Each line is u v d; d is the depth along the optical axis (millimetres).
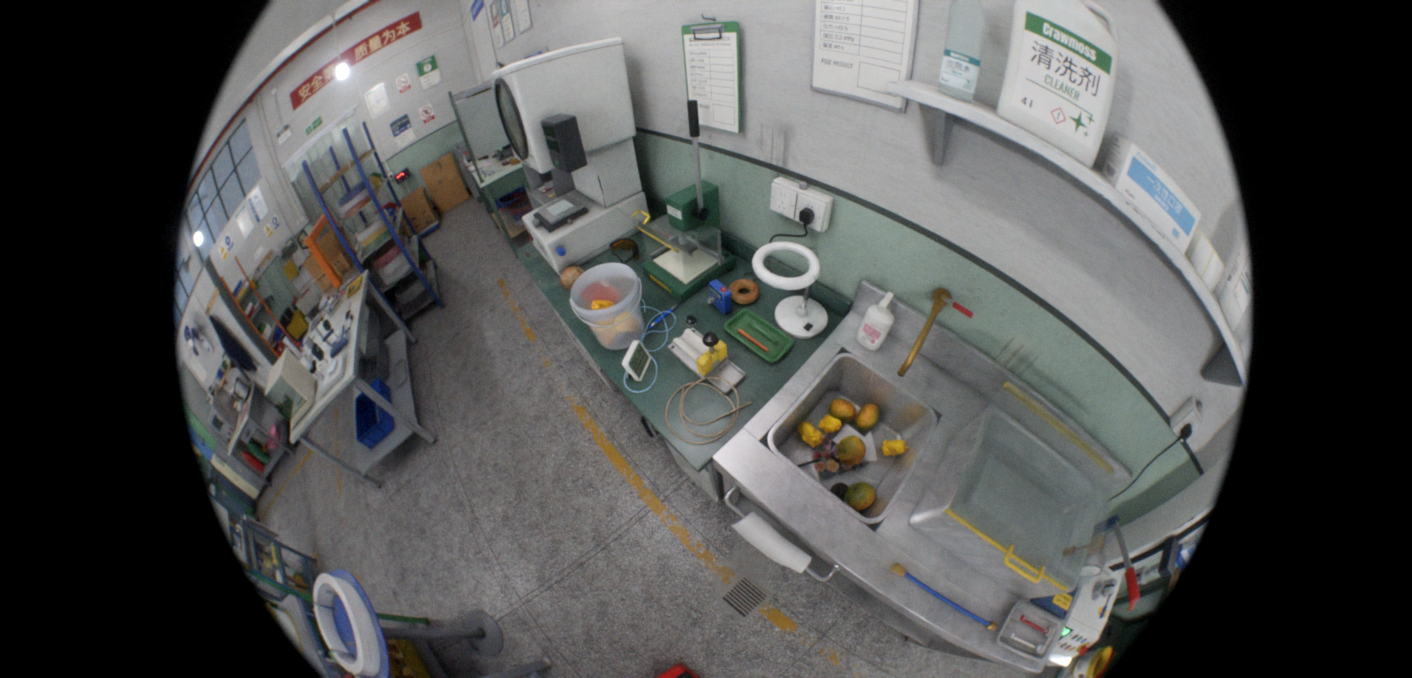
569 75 787
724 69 759
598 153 1060
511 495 1306
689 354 892
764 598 1001
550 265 1265
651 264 1145
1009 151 409
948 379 756
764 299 1070
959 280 644
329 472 1097
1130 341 298
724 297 973
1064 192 350
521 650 737
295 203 1675
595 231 1211
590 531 1218
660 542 1195
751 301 1044
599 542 1184
